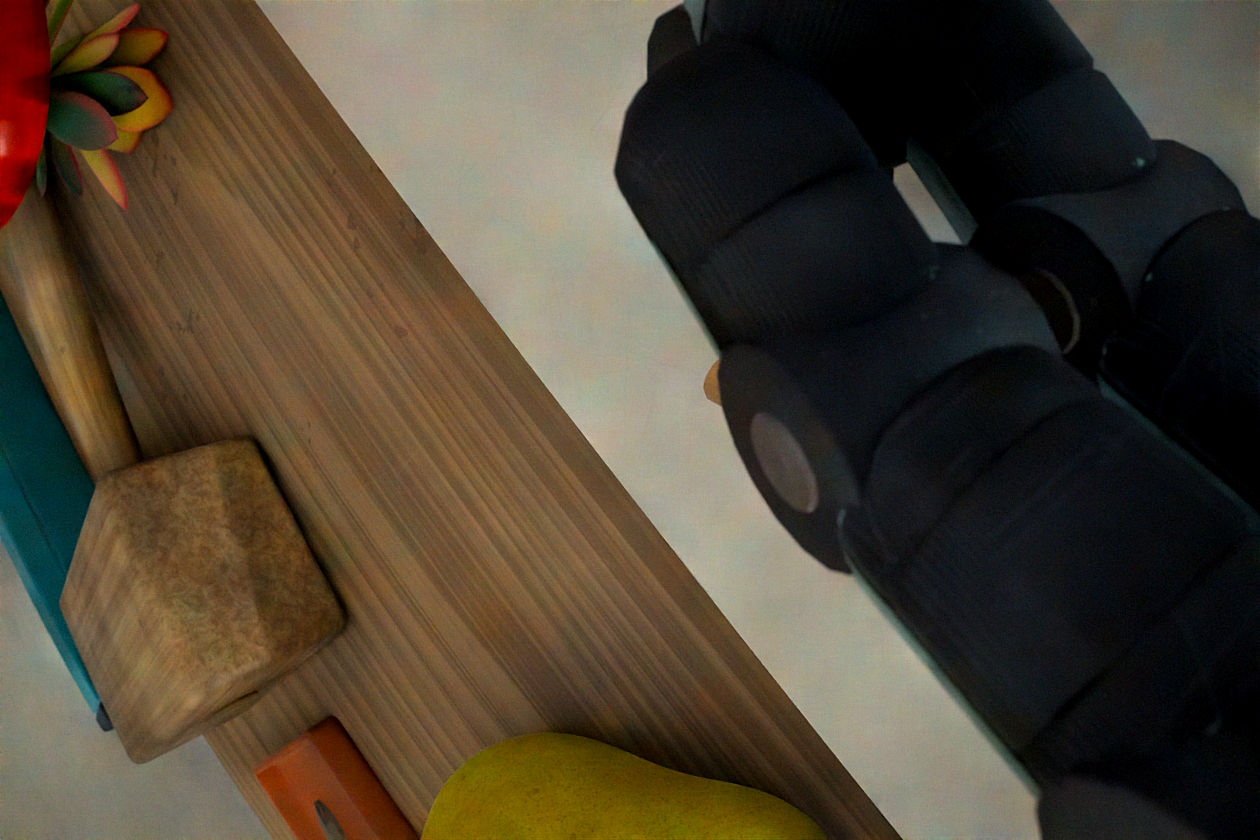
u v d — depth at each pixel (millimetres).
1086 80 64
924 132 73
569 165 140
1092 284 62
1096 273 61
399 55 154
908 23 56
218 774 374
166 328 269
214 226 236
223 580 217
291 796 308
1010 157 67
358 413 219
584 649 196
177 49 226
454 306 188
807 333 57
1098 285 62
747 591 144
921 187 110
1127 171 63
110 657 238
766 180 58
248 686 229
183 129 234
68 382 258
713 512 143
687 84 61
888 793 139
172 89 233
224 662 205
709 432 139
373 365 210
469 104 148
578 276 145
